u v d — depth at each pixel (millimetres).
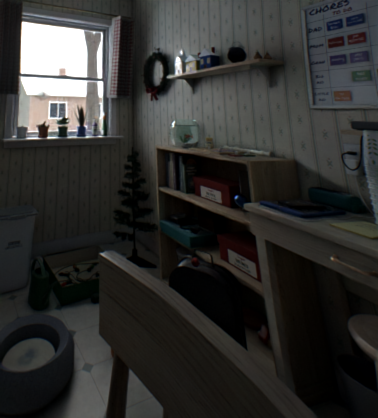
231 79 2087
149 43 3013
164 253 2187
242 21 2046
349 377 1320
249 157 1719
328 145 1570
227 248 1760
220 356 268
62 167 2830
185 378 301
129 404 1416
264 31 1900
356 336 1138
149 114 2927
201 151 1910
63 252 2702
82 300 2056
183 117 2488
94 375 1538
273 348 1474
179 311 311
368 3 1474
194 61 2231
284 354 1327
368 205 1442
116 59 3034
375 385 1397
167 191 2143
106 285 404
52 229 2728
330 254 1145
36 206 2698
